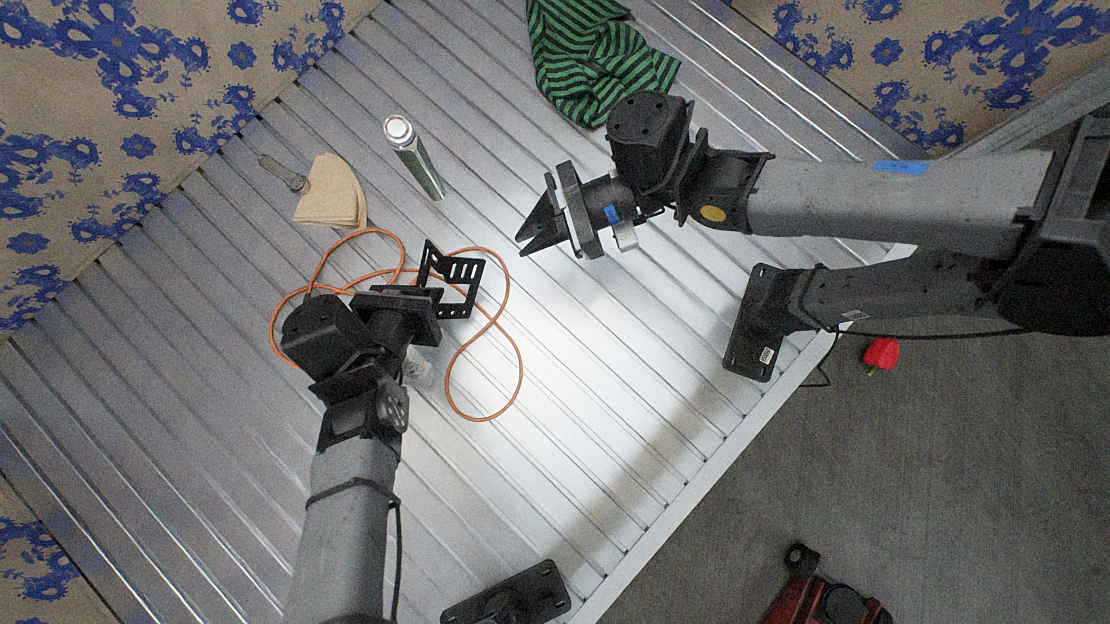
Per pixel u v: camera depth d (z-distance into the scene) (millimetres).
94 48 517
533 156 706
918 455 1307
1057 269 243
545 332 656
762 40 723
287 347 370
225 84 654
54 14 473
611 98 698
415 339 533
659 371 642
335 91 727
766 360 631
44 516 631
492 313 662
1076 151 235
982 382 1335
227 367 659
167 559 618
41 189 574
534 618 585
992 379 1336
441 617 588
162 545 621
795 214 338
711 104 707
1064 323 279
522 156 701
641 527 614
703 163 417
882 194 295
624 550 617
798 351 661
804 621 1143
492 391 644
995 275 297
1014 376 1336
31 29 468
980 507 1280
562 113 702
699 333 650
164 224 697
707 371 641
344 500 307
